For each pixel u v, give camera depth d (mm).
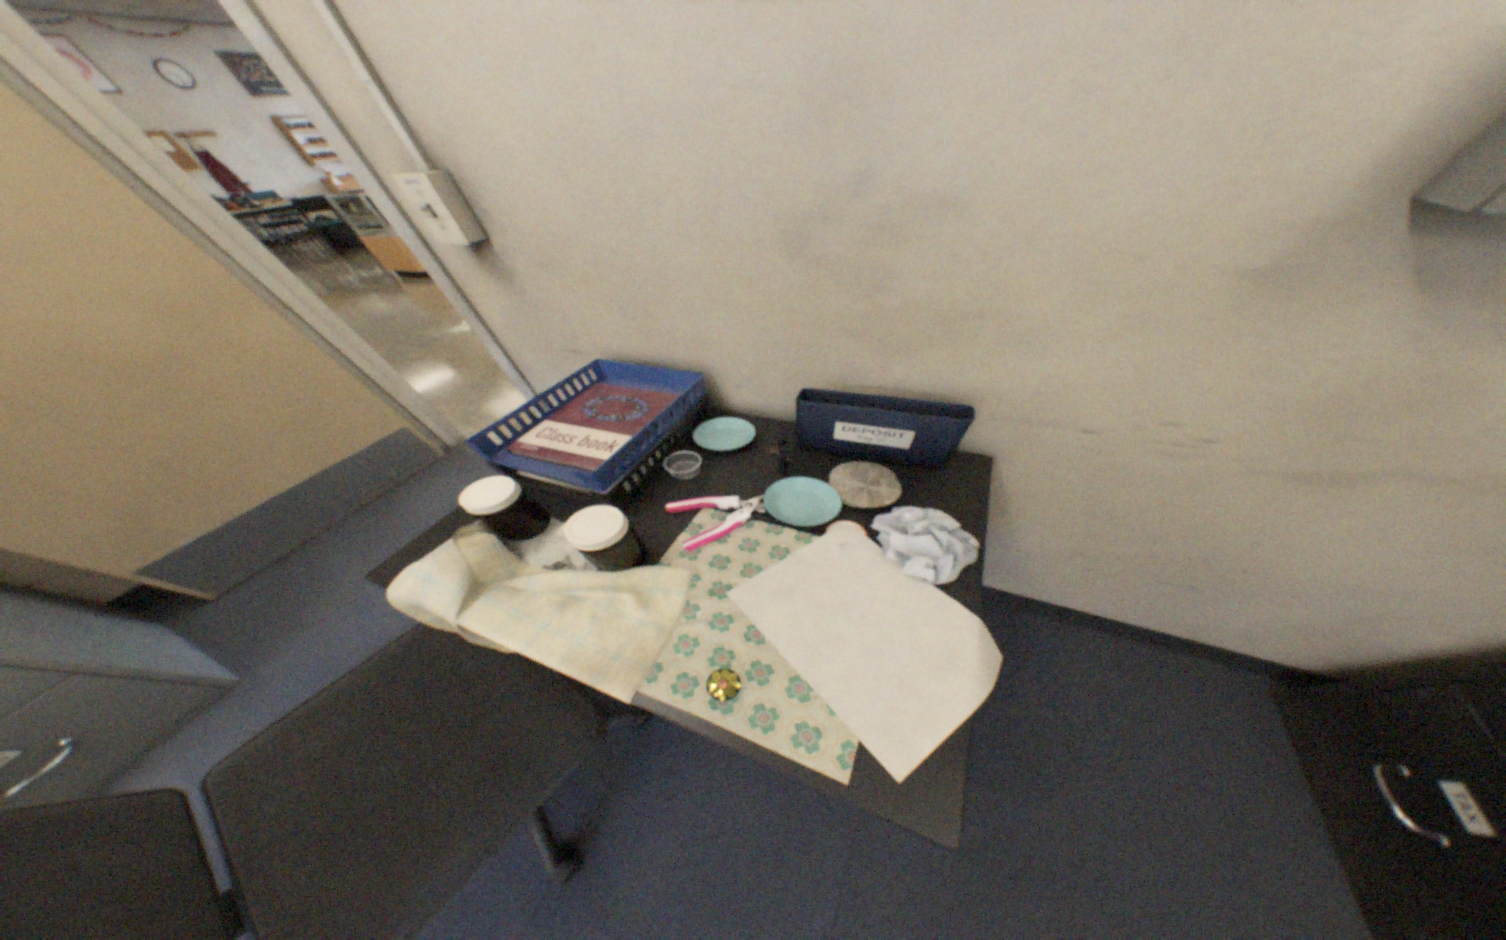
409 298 3893
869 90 394
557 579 557
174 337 1110
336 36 520
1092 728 929
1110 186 389
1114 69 332
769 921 738
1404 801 698
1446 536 552
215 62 5899
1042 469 708
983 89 367
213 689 1088
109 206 968
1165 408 545
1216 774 854
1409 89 294
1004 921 720
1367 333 410
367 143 651
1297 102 315
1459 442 458
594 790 901
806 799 866
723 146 477
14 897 412
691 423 835
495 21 456
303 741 649
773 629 495
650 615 517
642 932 738
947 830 350
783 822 840
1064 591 1003
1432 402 437
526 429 751
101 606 1228
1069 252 443
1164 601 893
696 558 584
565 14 429
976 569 542
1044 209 421
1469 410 432
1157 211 392
